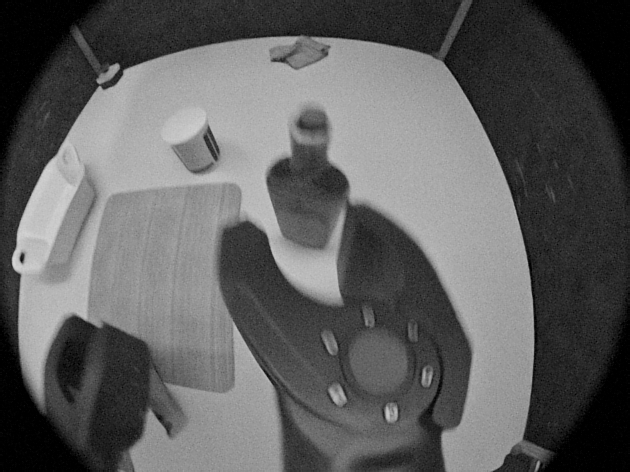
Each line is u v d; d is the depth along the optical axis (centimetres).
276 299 7.3
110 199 32.0
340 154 36.6
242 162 35.3
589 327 16.7
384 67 46.5
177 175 34.2
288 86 41.7
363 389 5.3
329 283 30.3
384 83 44.0
